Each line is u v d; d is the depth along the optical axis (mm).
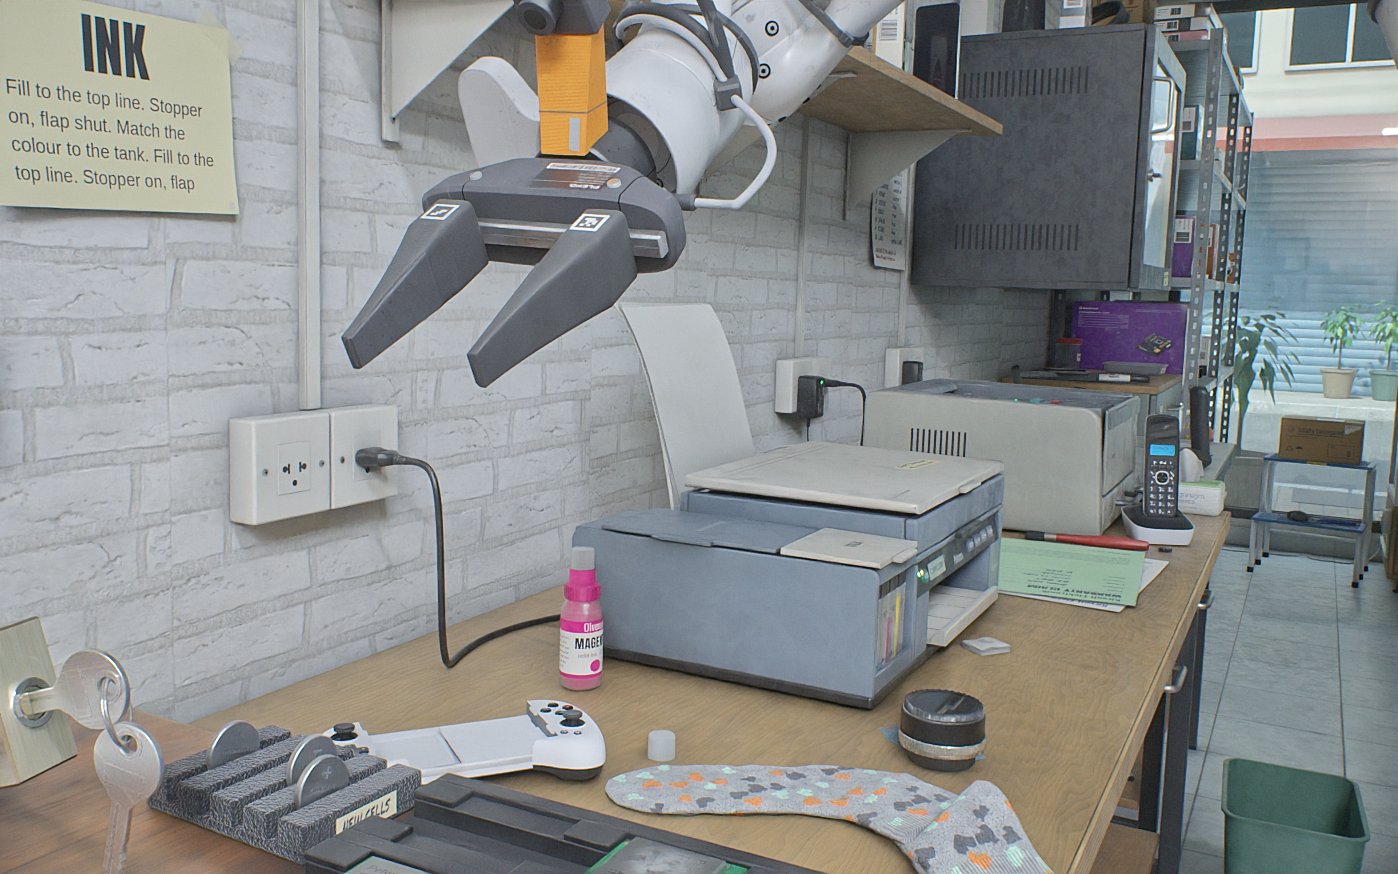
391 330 469
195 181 908
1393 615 4297
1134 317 3756
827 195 2063
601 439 1466
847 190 2125
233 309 955
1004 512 1754
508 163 525
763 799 803
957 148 2433
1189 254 3677
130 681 897
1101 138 2299
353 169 1060
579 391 1414
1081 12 2376
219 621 967
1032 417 1724
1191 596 1415
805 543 1033
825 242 2071
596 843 341
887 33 1695
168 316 902
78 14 815
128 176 857
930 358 2687
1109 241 2308
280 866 343
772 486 1132
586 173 501
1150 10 3832
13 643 328
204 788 366
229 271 949
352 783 378
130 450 881
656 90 534
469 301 1219
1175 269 3698
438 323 1178
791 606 1013
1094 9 2696
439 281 494
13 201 777
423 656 1109
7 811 373
